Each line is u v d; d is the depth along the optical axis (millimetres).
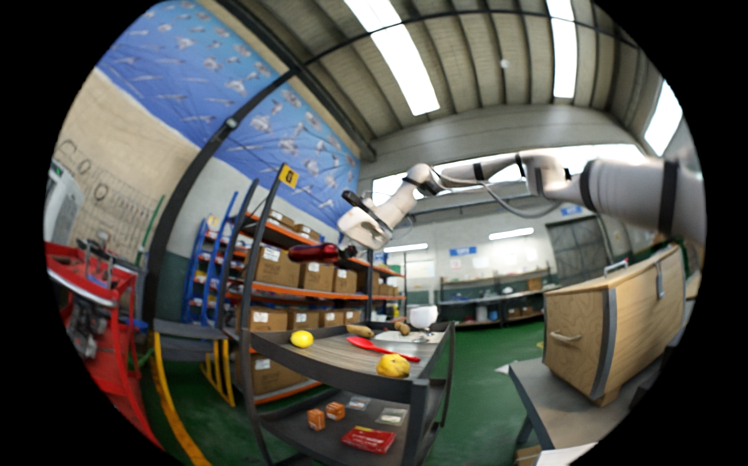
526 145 5101
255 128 3404
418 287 4519
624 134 2397
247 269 897
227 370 588
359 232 453
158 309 1221
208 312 2000
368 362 369
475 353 1836
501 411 484
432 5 2379
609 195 96
